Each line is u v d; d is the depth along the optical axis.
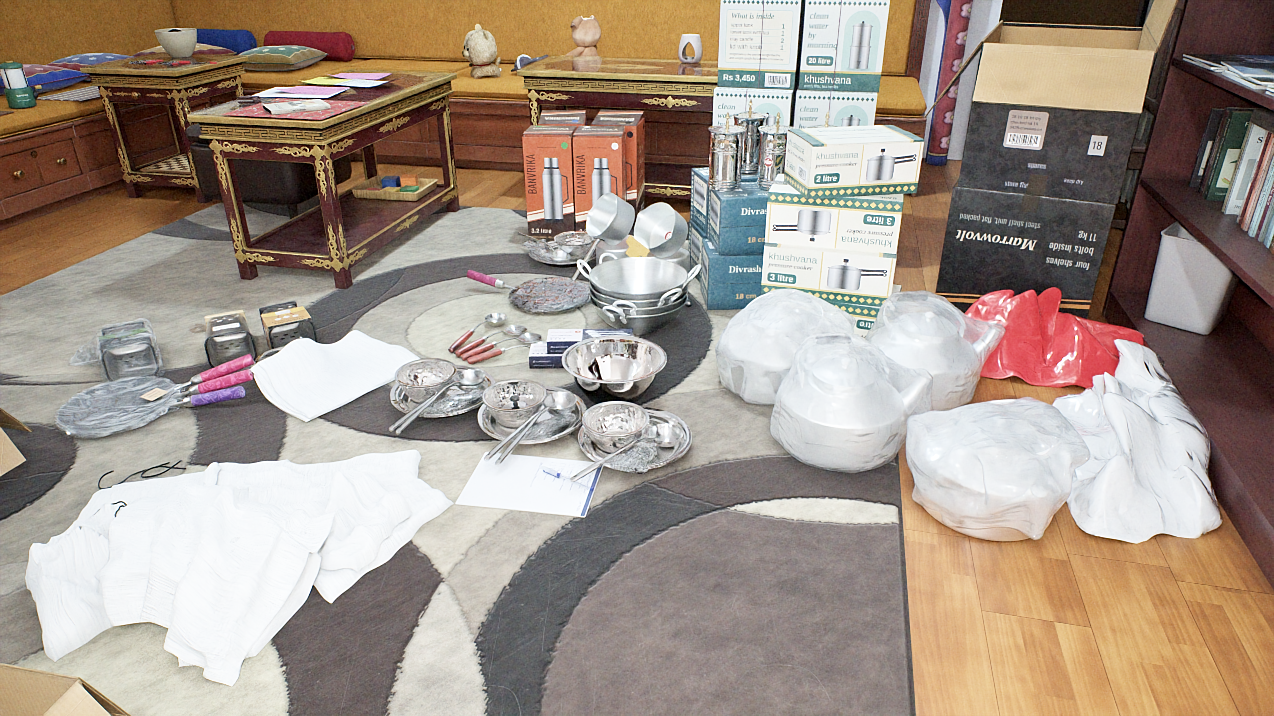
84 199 4.044
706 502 1.897
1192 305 2.446
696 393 2.341
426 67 4.843
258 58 4.628
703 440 2.126
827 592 1.639
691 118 4.141
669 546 1.762
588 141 3.258
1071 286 2.514
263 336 2.676
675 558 1.729
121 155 3.993
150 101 3.827
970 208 2.553
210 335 2.445
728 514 1.858
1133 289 2.748
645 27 4.682
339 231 2.944
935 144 4.557
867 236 2.424
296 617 1.583
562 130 3.326
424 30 4.978
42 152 3.760
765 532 1.802
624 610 1.597
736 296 2.833
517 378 2.421
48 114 3.764
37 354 2.567
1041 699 1.421
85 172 3.977
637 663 1.482
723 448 2.093
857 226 2.419
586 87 3.672
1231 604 1.618
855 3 2.908
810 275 2.497
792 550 1.750
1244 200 2.172
